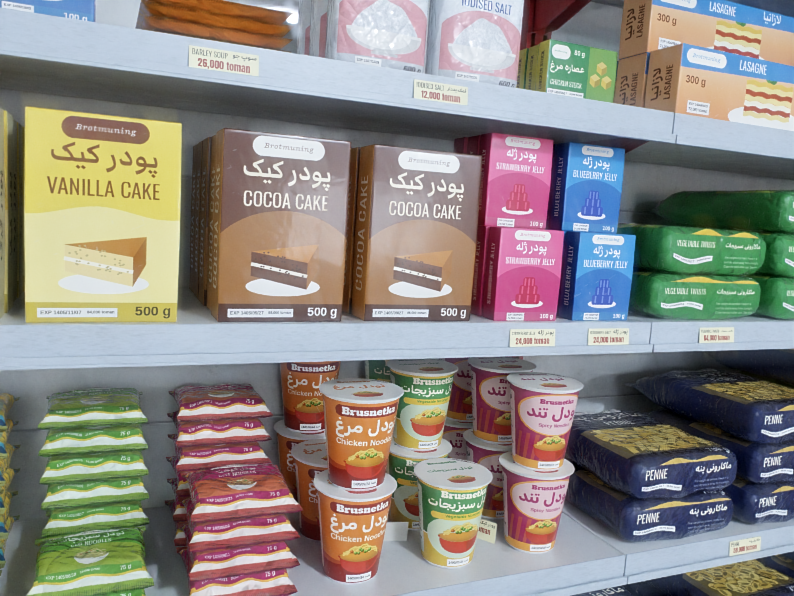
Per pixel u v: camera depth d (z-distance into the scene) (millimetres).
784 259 923
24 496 879
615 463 903
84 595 632
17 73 675
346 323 676
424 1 683
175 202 613
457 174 718
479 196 731
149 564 773
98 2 836
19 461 871
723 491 959
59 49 541
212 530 691
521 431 841
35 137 563
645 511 888
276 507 702
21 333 564
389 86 659
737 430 973
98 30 556
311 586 749
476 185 728
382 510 751
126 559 670
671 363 1287
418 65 690
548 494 834
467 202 727
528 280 772
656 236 848
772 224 929
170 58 580
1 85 759
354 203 730
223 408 811
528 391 824
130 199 598
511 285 764
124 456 782
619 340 811
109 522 772
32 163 564
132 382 912
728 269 886
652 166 1206
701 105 830
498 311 763
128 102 830
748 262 900
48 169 570
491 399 919
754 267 906
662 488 892
